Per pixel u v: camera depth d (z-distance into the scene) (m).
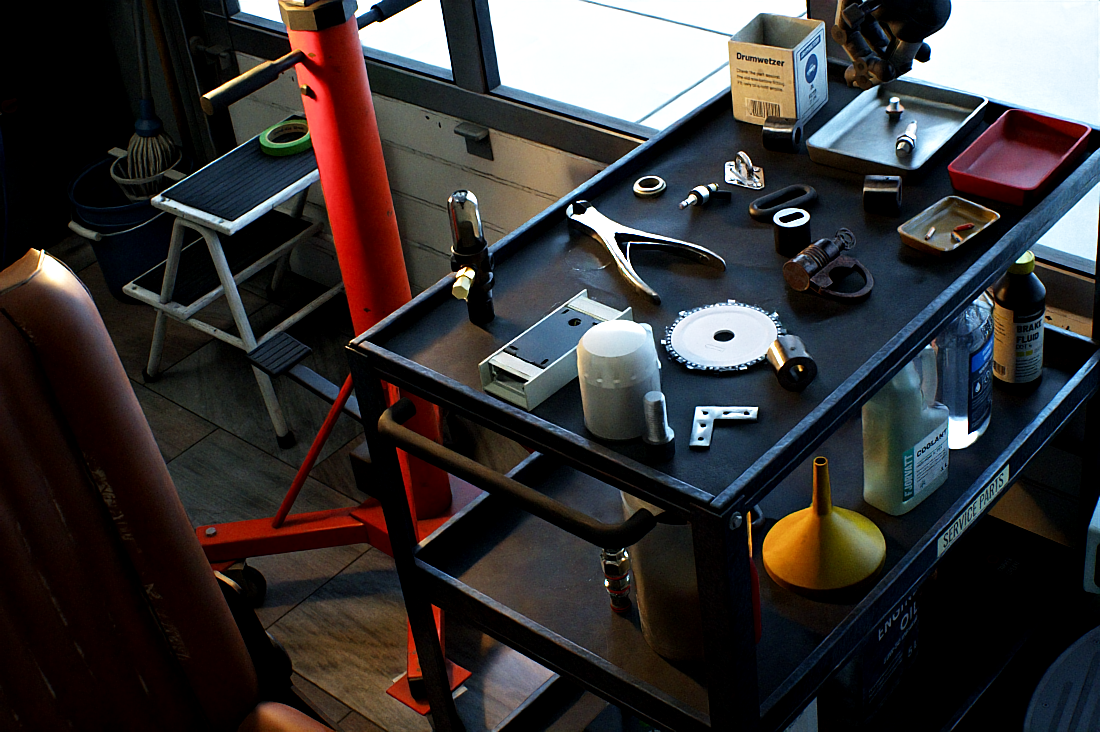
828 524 1.889
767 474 1.555
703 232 1.928
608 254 1.916
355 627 2.719
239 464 3.114
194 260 3.275
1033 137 2.001
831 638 1.780
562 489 2.096
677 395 1.684
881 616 1.842
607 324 1.626
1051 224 1.869
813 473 1.870
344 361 3.345
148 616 1.832
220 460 3.131
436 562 2.011
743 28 2.101
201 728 1.897
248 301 3.576
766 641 1.838
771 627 1.854
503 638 1.903
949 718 2.177
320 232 3.341
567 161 2.799
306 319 3.488
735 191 1.994
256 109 3.371
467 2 2.767
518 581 1.969
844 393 1.622
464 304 1.870
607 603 1.920
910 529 1.952
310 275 3.549
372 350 1.787
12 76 3.791
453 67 2.878
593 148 2.738
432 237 3.174
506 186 2.944
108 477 1.759
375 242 2.387
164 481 1.802
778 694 1.725
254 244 3.291
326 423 2.602
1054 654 2.468
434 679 2.067
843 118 2.067
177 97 3.589
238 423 3.220
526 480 2.094
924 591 2.375
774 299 1.800
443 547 2.013
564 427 1.666
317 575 2.834
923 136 2.035
